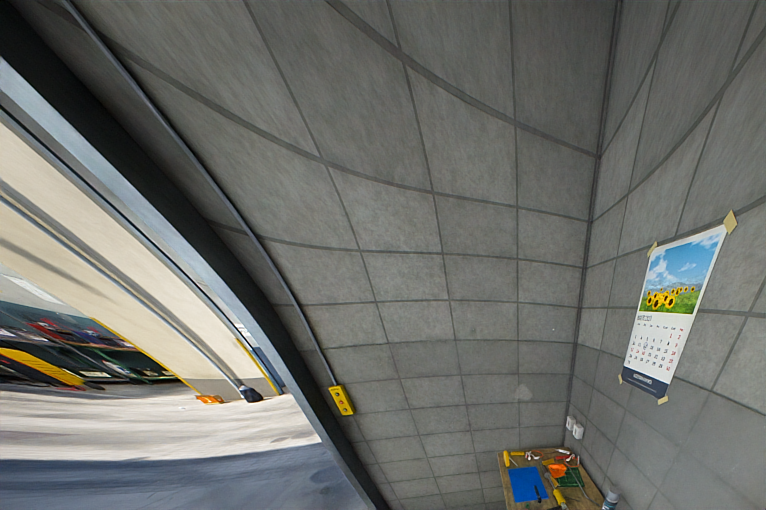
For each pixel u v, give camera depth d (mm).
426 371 1232
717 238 450
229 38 562
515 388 1453
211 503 2128
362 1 560
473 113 651
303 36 567
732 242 425
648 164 579
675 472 762
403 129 641
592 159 768
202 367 4431
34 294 5072
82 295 3690
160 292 3723
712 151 432
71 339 5024
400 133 644
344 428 1310
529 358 1338
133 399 4510
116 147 578
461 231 836
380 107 617
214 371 4524
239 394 4953
